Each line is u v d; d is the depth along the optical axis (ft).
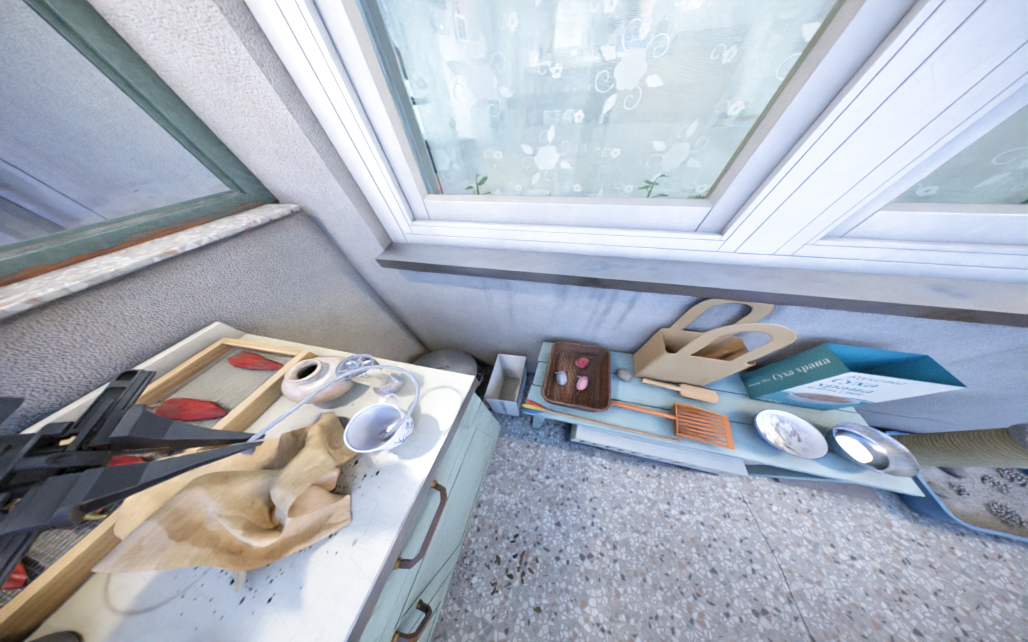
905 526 2.335
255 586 0.690
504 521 2.512
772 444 1.661
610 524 2.453
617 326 2.155
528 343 2.888
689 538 2.347
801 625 1.938
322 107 1.230
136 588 0.698
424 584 1.335
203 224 1.386
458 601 2.120
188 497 0.620
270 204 1.639
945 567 2.128
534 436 3.134
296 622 0.637
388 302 2.753
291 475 0.692
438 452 0.933
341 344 2.310
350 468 0.907
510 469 2.866
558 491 2.681
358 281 2.337
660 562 2.237
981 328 1.366
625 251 1.587
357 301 2.378
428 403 1.091
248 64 1.033
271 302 1.679
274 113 1.189
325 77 1.120
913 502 2.391
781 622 1.953
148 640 0.627
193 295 1.319
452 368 3.020
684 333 1.948
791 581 2.112
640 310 1.890
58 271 1.011
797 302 1.340
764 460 1.711
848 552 2.225
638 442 2.318
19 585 0.691
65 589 0.686
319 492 0.723
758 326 1.309
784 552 2.245
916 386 1.400
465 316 2.636
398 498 0.829
